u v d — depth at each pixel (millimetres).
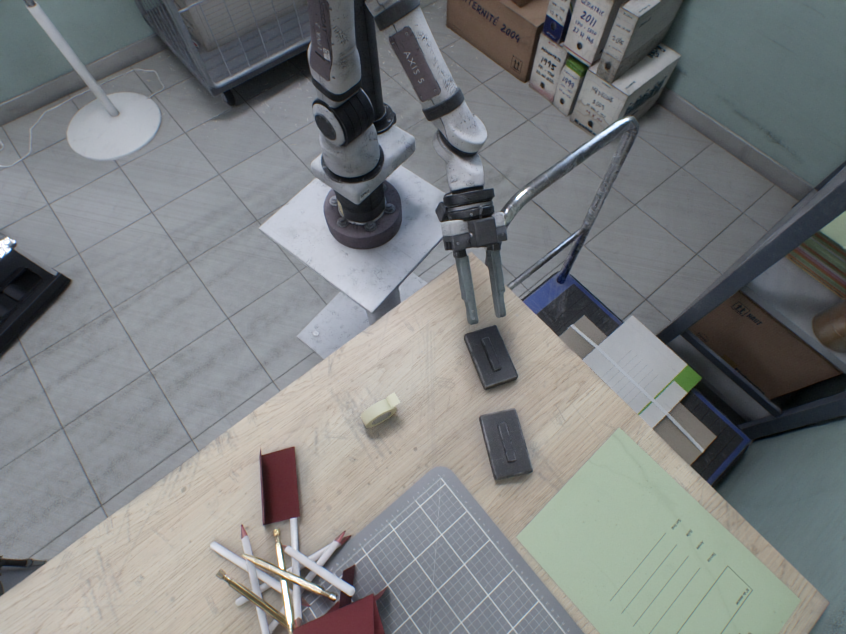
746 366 1349
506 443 698
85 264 1733
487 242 603
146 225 1803
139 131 1975
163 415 1496
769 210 1834
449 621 627
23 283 1672
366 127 780
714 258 1742
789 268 1124
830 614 649
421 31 523
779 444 1230
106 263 1732
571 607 636
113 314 1645
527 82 2134
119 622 629
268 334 1613
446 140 592
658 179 1898
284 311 1650
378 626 533
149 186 1883
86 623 628
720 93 1847
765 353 1267
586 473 707
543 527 676
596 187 1881
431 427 738
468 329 808
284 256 1745
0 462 1435
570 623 626
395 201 999
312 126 2020
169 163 1933
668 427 1257
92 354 1582
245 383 1540
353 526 678
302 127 2020
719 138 1949
